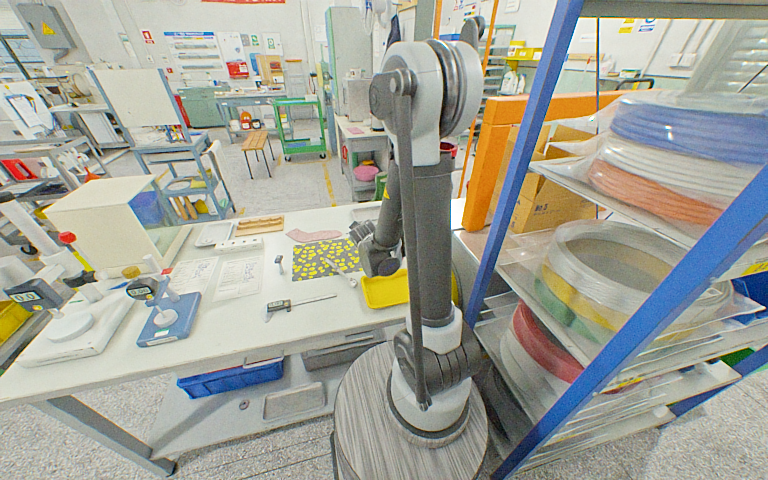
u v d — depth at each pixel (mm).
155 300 698
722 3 586
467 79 301
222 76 5927
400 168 277
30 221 646
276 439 1210
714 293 563
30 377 656
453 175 3697
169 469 1090
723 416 1267
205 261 1009
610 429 1125
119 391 1388
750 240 339
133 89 1834
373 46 3011
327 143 5022
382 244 581
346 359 1273
